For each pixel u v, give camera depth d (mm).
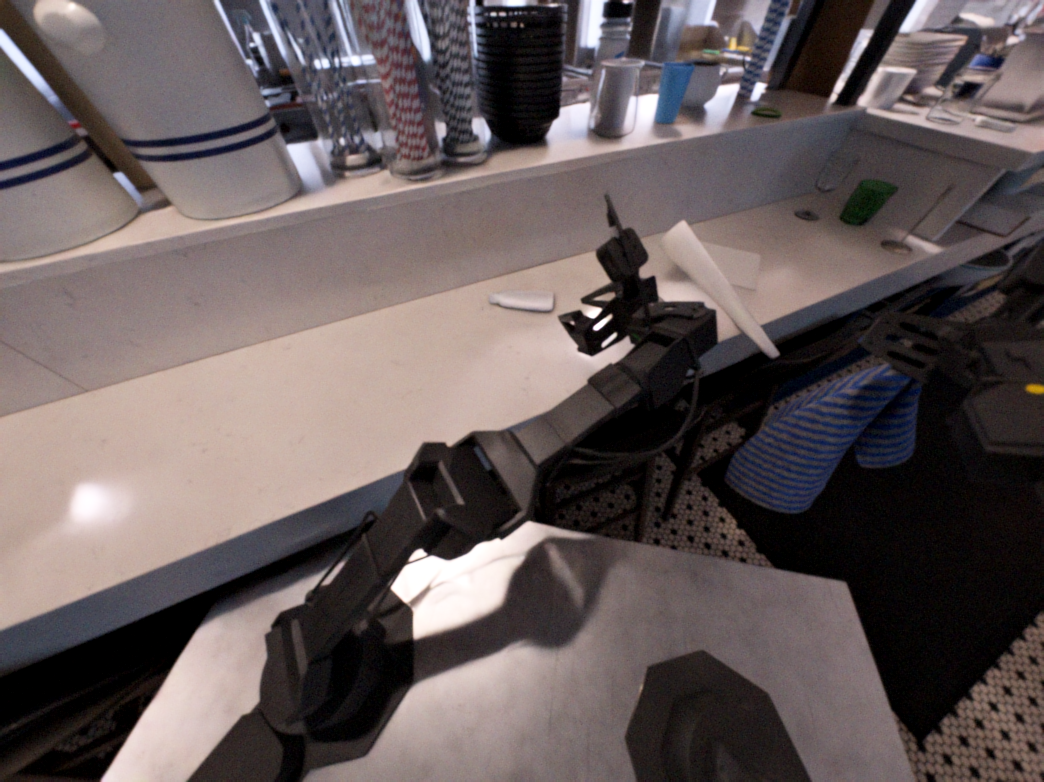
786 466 554
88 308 478
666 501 1222
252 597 505
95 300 475
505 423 503
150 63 349
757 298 686
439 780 384
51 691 497
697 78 792
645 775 378
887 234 850
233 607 497
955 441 229
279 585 515
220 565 445
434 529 257
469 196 598
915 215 838
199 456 476
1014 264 283
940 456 1417
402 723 415
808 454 518
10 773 405
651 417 788
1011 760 857
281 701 329
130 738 407
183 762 394
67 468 466
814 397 547
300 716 321
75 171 414
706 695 402
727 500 1318
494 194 614
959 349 263
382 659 444
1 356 472
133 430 506
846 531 1234
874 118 838
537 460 308
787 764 333
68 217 415
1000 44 881
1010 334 254
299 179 535
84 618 401
